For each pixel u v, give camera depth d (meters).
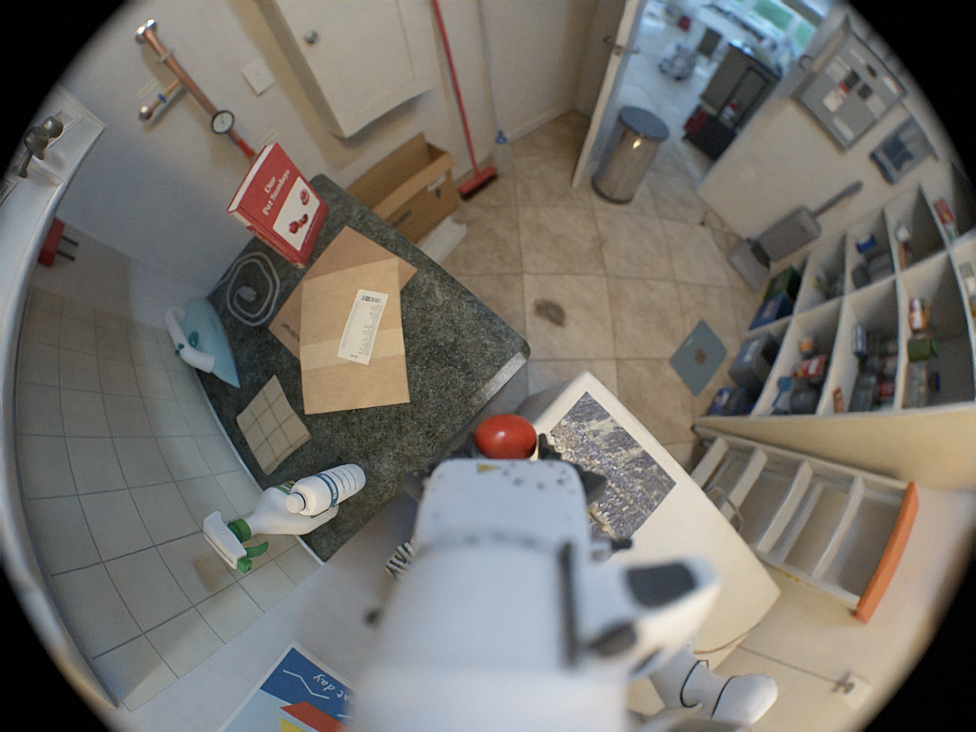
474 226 1.530
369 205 1.207
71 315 0.168
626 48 0.593
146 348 0.387
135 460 0.237
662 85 1.757
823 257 0.961
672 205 1.534
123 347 0.312
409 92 0.721
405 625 0.062
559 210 1.533
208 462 0.404
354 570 0.533
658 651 0.063
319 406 0.505
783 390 0.898
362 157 0.997
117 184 0.248
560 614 0.064
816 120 0.436
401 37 0.493
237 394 0.519
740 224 1.434
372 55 0.503
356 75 0.539
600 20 0.826
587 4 0.705
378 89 0.639
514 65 1.009
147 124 0.214
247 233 0.835
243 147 0.506
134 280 0.424
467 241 1.519
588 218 1.524
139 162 0.275
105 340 0.261
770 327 1.180
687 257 1.484
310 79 0.467
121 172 0.237
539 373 1.421
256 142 0.585
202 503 0.326
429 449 0.501
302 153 0.767
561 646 0.053
